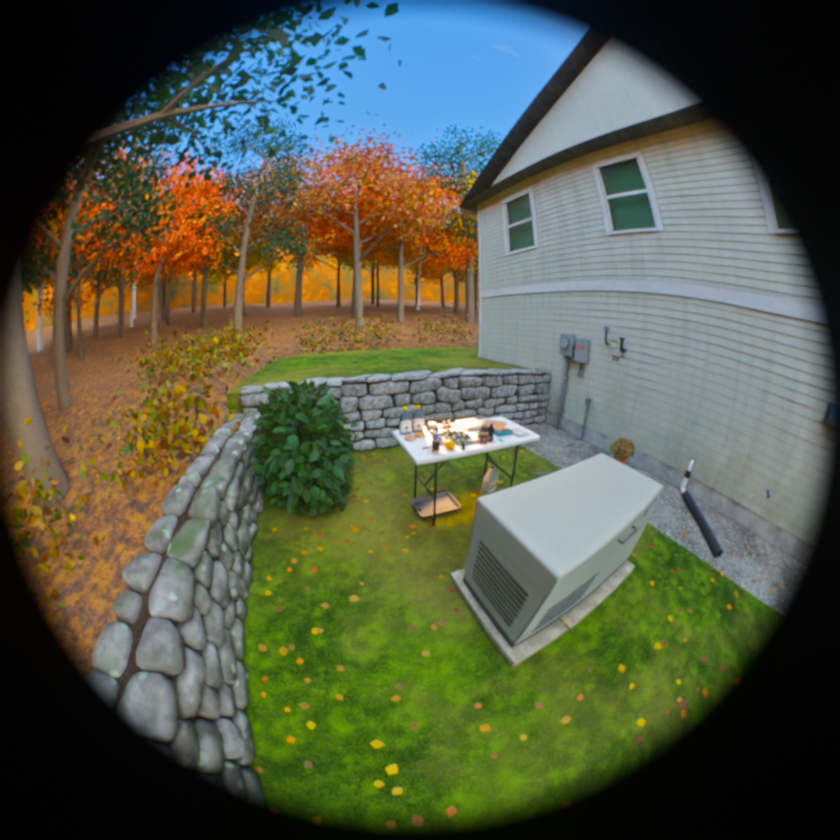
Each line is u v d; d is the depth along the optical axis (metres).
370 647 1.094
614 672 0.604
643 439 2.791
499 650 1.023
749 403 1.091
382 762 0.346
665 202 1.438
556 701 0.582
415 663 0.996
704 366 1.731
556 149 2.659
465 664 0.971
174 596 0.559
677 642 0.525
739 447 1.237
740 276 0.859
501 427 2.487
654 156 1.120
